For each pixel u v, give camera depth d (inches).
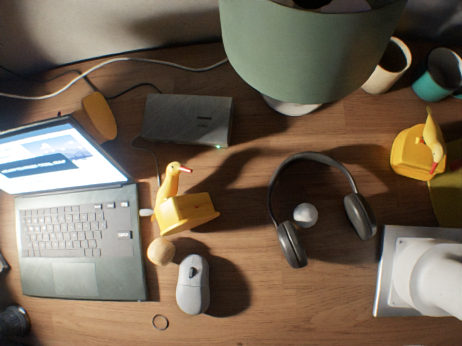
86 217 22.21
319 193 21.87
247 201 22.15
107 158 18.42
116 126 23.15
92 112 20.03
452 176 21.25
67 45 21.82
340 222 21.62
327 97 14.17
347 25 8.76
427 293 16.65
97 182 21.52
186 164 22.64
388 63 21.38
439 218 21.05
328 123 22.22
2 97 24.47
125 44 23.24
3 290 22.93
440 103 21.78
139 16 19.63
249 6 9.21
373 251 21.29
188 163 22.64
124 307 22.11
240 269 21.81
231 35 12.29
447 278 14.76
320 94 13.72
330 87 13.14
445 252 17.51
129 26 20.72
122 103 23.39
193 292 20.39
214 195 22.33
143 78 23.44
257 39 10.79
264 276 21.66
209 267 21.95
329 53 10.36
